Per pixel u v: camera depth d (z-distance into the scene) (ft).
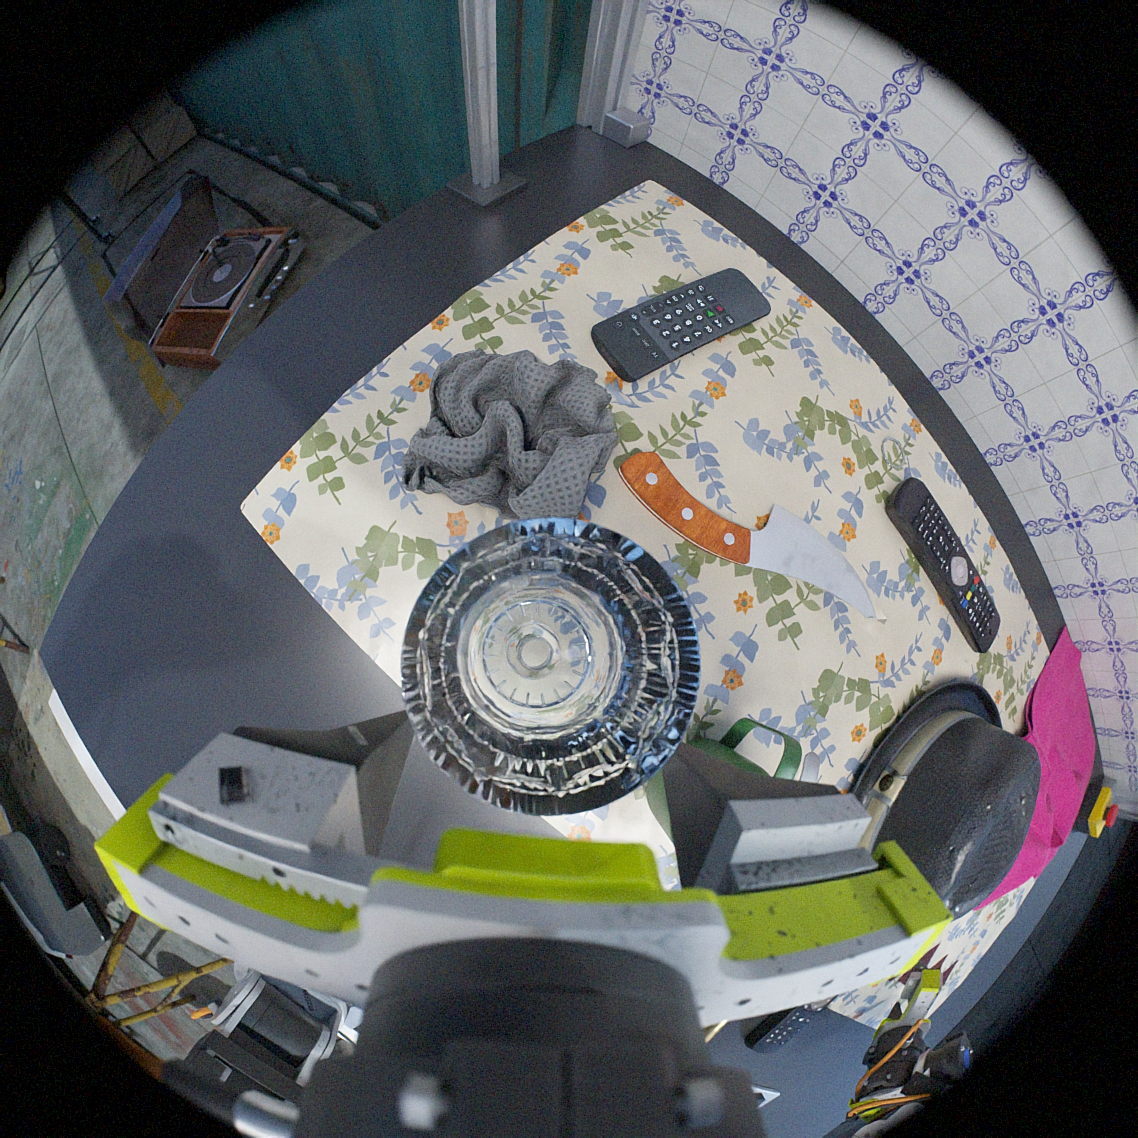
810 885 0.272
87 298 3.980
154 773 1.022
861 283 1.212
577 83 1.343
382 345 1.158
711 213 1.267
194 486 1.095
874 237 1.015
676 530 1.130
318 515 1.113
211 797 0.237
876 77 0.495
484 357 1.101
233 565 1.090
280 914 0.202
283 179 4.303
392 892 0.179
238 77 2.448
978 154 0.474
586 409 1.066
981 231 0.675
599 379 1.147
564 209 1.229
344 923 0.206
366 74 2.041
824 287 1.274
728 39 0.662
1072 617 1.223
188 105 3.428
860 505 1.204
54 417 3.840
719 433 1.193
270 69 2.111
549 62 1.225
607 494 1.162
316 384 1.138
